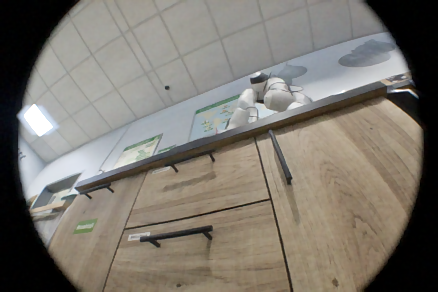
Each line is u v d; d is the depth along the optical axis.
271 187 0.386
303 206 0.326
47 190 2.703
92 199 0.633
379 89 0.449
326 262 0.243
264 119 0.550
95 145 3.122
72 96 2.857
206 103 2.491
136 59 2.536
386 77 1.399
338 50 2.205
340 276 0.221
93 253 0.426
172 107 2.940
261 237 0.314
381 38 2.048
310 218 0.304
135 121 3.182
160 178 0.568
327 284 0.221
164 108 3.046
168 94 2.892
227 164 0.496
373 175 0.310
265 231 0.319
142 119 3.099
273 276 0.258
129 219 0.478
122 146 2.515
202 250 0.336
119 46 2.410
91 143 3.342
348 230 0.263
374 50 1.851
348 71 1.715
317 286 0.224
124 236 0.436
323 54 2.276
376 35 2.177
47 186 2.675
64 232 0.543
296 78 2.023
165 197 0.491
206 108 2.331
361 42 2.153
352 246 0.243
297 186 0.363
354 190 0.306
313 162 0.391
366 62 1.713
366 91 0.460
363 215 0.268
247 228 0.337
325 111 0.497
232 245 0.322
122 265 0.370
